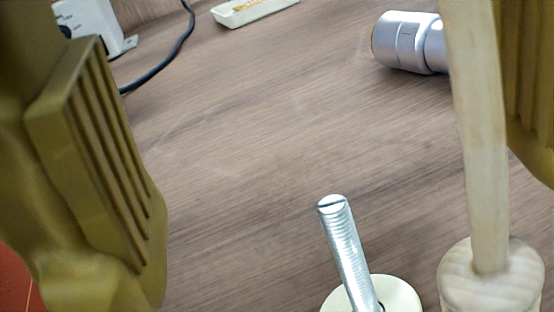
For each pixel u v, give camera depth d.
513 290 0.068
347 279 0.087
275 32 0.330
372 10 0.312
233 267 0.129
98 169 0.050
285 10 0.381
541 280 0.068
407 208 0.131
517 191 0.122
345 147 0.169
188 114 0.241
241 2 0.427
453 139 0.154
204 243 0.142
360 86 0.211
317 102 0.209
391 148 0.160
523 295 0.066
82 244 0.054
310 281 0.117
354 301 0.091
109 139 0.056
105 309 0.053
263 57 0.287
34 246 0.054
